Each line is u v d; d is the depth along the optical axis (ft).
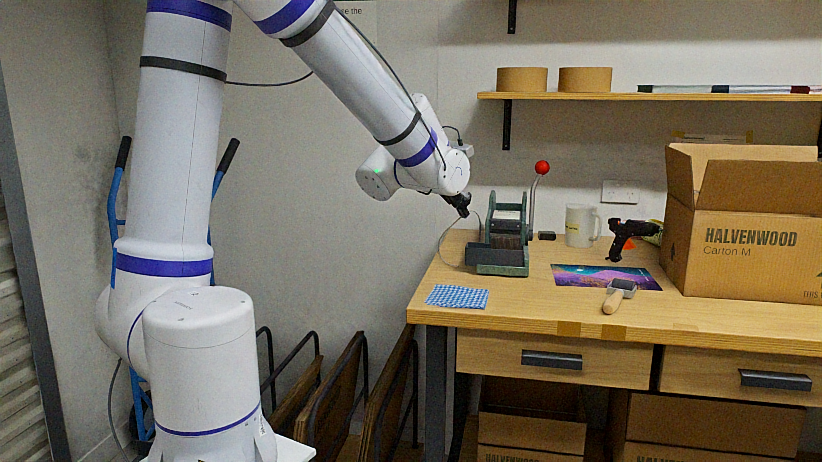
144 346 2.734
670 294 4.398
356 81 3.181
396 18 5.973
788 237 4.094
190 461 2.704
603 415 6.665
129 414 7.417
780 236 4.103
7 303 5.383
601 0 5.553
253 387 2.846
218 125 3.134
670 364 3.933
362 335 6.697
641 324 3.843
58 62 5.991
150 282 2.959
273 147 6.611
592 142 5.908
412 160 3.687
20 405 5.533
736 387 3.884
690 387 3.947
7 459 5.421
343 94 3.251
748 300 4.261
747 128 5.591
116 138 6.907
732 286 4.256
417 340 6.887
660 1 5.456
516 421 5.275
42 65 5.796
